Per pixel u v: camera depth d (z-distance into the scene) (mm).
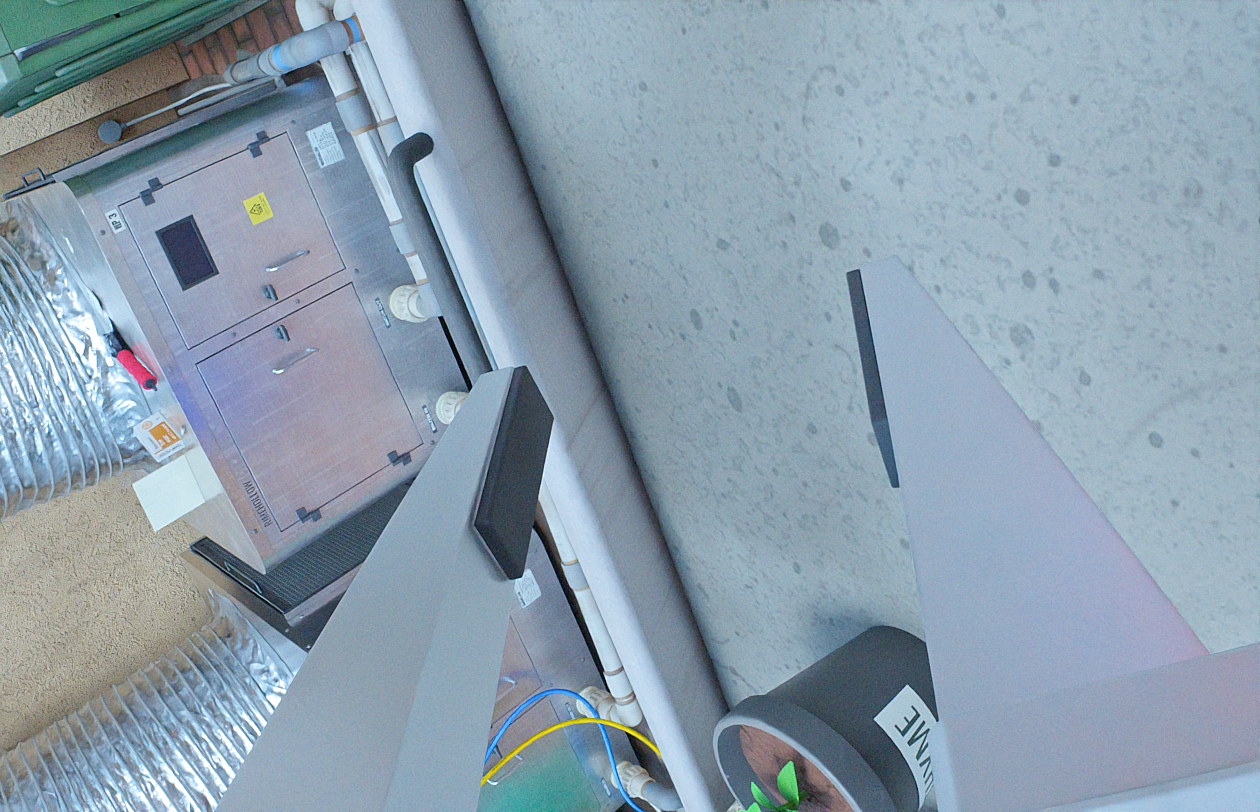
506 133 576
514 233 564
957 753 78
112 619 3380
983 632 89
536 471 148
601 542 598
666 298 547
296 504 2425
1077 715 77
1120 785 71
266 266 2324
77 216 2124
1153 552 401
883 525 511
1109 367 376
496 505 133
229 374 2297
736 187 470
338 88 2212
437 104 510
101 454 2615
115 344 2330
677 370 571
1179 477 376
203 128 2231
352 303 2462
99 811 2666
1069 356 387
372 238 2477
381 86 2185
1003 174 369
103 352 2494
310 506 2447
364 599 123
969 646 88
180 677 2929
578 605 2912
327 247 2409
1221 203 316
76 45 1814
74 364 2475
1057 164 352
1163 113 315
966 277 404
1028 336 396
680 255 522
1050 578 91
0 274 2444
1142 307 354
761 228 472
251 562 2487
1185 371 354
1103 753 74
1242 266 321
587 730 2978
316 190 2378
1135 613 84
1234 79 294
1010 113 355
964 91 364
